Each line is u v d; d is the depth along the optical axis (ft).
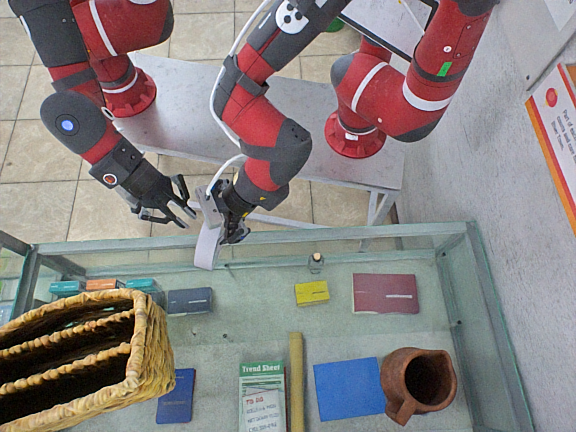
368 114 3.017
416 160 5.018
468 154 3.624
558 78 2.163
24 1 2.282
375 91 2.897
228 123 2.189
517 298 2.974
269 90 4.439
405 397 2.337
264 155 2.174
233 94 2.096
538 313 2.738
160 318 2.878
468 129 3.602
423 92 2.462
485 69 3.266
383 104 2.889
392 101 2.836
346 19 3.036
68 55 2.475
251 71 2.071
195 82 4.481
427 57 2.227
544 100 2.282
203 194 2.512
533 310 2.791
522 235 2.869
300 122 4.256
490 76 3.195
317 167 4.022
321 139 4.166
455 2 1.854
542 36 2.521
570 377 2.468
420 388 2.830
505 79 2.989
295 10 1.958
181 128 4.215
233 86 2.079
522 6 2.709
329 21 2.063
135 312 2.558
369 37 2.994
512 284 3.029
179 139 4.157
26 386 2.268
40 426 2.204
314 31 2.053
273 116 2.139
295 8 1.955
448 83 2.352
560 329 2.530
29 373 2.831
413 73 2.429
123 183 2.487
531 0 2.614
